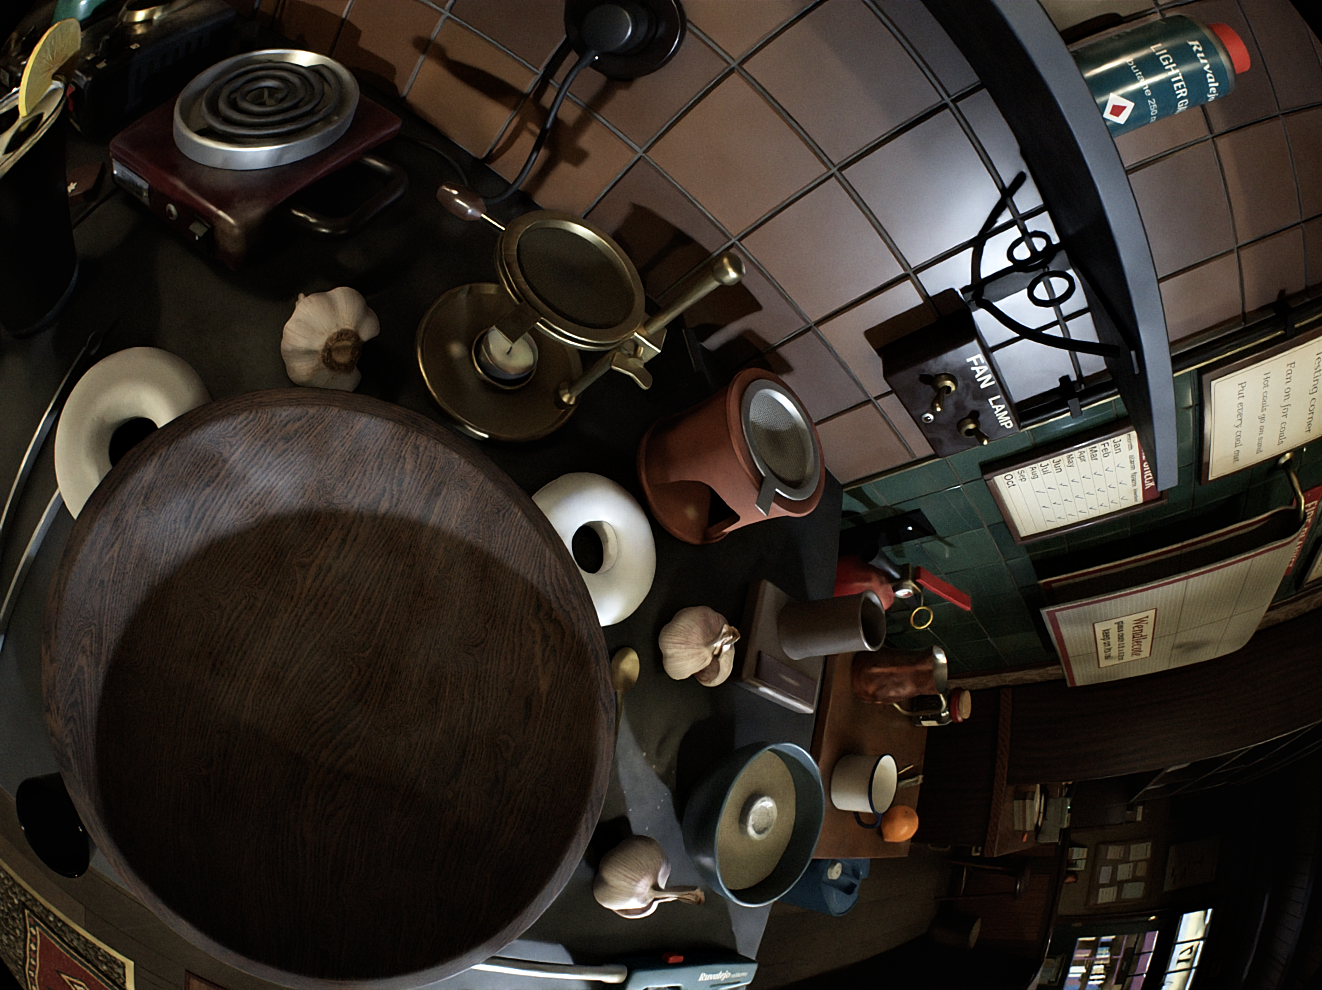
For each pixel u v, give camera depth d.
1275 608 0.409
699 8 0.200
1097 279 0.200
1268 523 0.277
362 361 0.242
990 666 0.935
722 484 0.308
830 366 0.424
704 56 0.230
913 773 0.858
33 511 0.092
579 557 0.308
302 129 0.171
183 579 0.136
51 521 0.099
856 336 0.387
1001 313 0.281
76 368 0.112
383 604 0.209
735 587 0.395
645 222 0.355
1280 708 0.350
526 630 0.225
